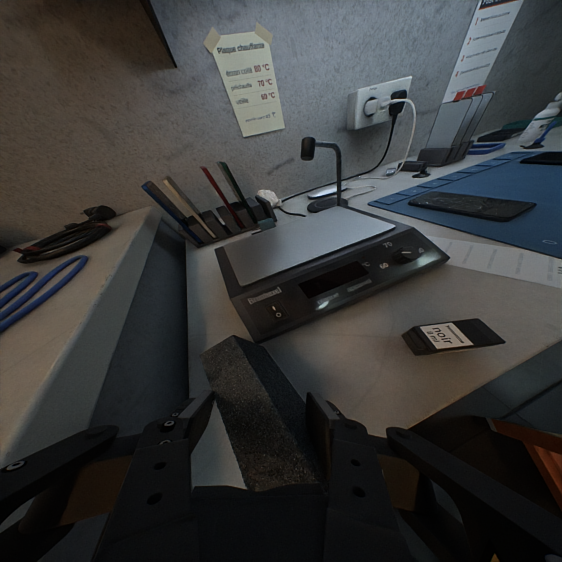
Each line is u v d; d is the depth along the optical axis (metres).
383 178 0.463
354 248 0.198
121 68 0.261
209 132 0.352
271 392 0.094
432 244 0.197
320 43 0.317
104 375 0.113
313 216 0.275
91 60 0.247
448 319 0.156
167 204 0.303
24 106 0.254
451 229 0.251
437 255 0.191
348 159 0.511
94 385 0.105
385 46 0.353
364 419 0.117
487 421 0.519
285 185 0.498
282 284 0.181
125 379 0.135
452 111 0.377
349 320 0.174
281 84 0.338
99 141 0.306
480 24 0.383
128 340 0.157
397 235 0.202
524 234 0.212
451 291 0.176
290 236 0.240
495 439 0.527
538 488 0.453
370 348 0.151
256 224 0.390
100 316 0.134
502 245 0.209
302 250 0.208
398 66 0.387
